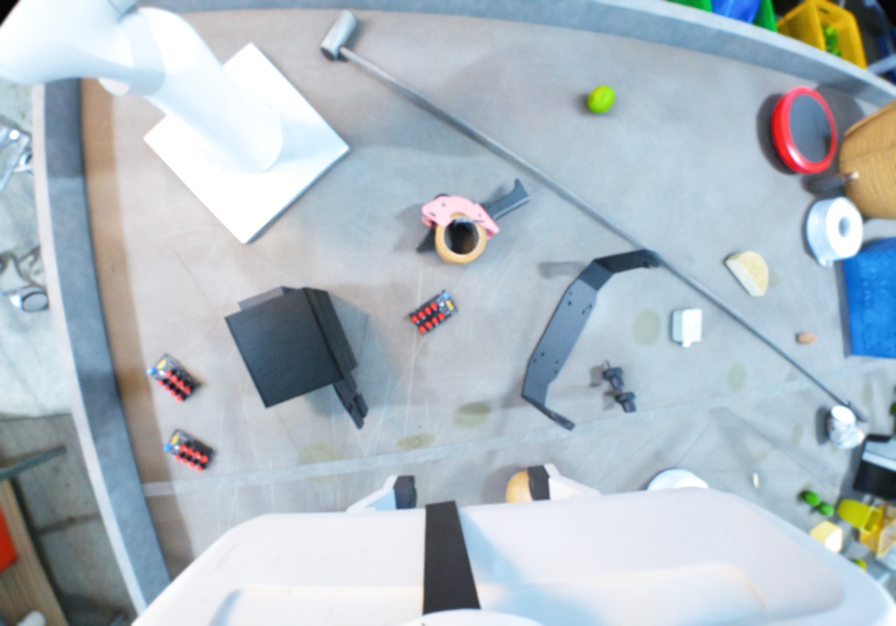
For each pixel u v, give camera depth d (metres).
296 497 0.606
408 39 0.550
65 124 0.458
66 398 1.140
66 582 1.200
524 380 0.637
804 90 0.626
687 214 0.664
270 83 0.513
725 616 0.057
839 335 0.770
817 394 0.777
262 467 0.591
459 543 0.081
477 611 0.053
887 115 0.580
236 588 0.077
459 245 0.602
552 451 0.674
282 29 0.518
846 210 0.668
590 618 0.062
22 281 1.072
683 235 0.668
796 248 0.719
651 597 0.065
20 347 1.093
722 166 0.666
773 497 0.790
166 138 0.498
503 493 0.668
